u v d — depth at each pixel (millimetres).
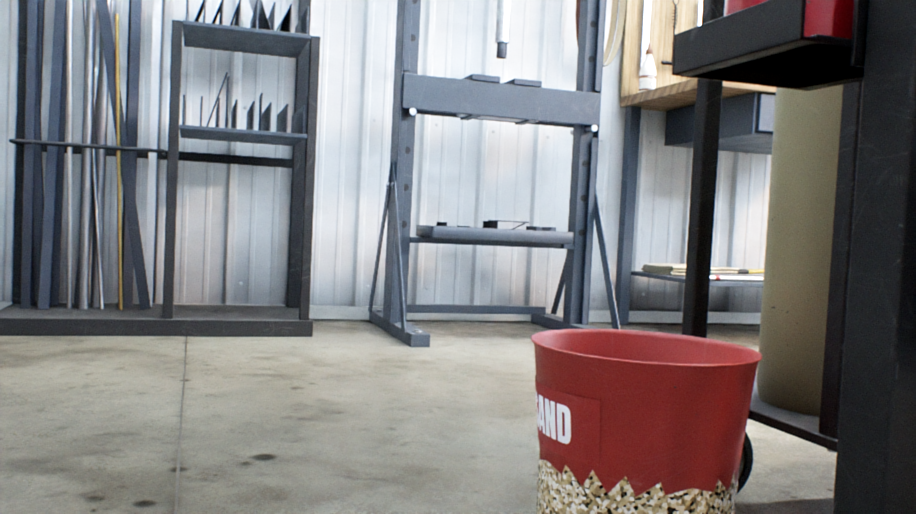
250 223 2855
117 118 2476
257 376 1867
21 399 1542
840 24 600
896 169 547
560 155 3195
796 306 954
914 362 550
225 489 1100
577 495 865
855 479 572
